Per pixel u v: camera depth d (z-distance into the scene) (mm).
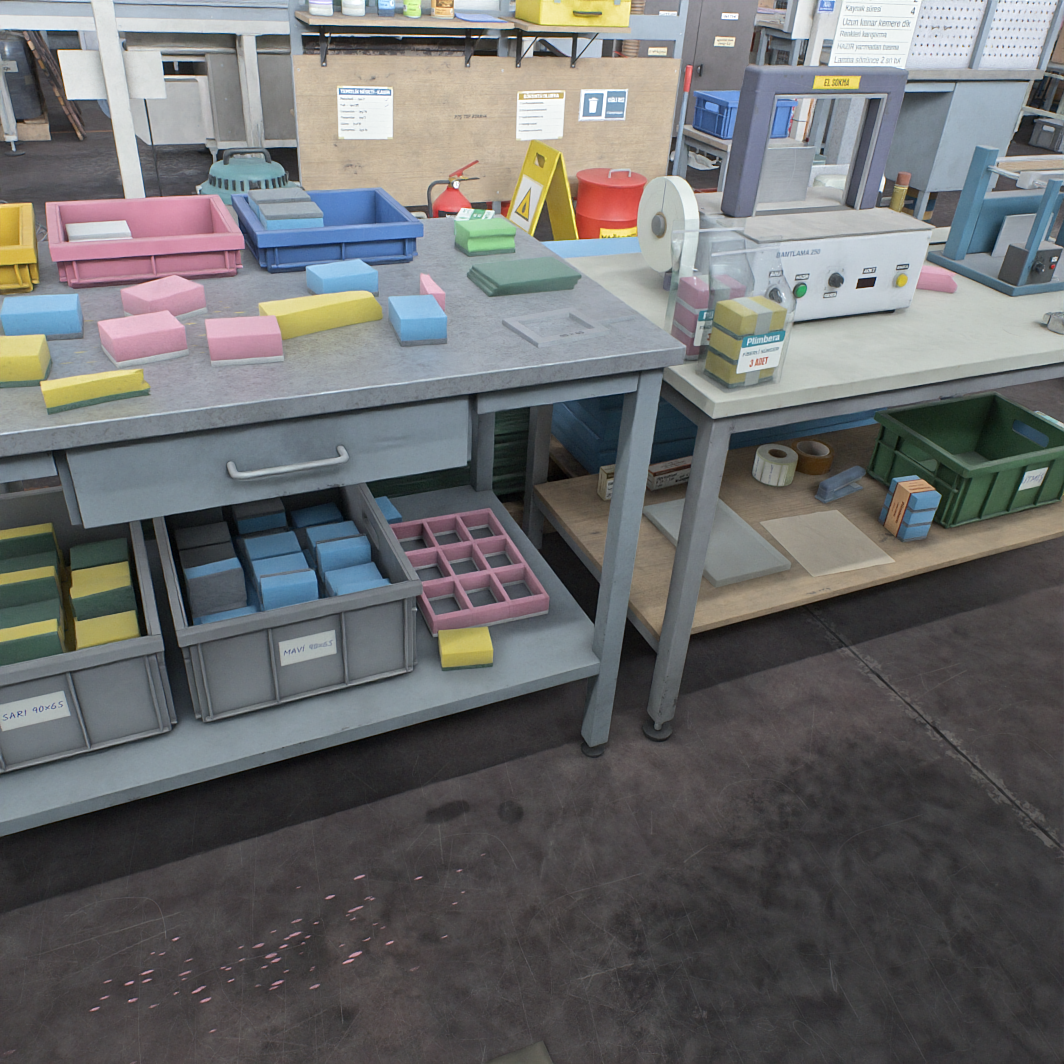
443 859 1605
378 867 1584
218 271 1442
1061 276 2017
